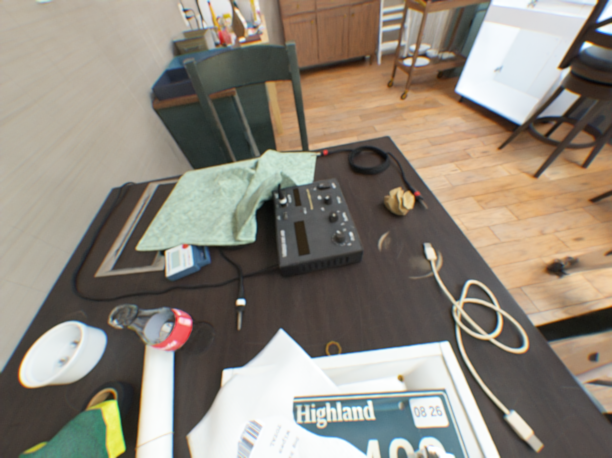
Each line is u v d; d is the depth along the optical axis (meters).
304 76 3.165
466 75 2.095
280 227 0.429
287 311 0.379
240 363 0.337
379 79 2.819
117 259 0.487
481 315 0.343
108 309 0.416
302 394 0.294
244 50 0.712
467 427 0.261
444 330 0.336
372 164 0.599
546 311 1.004
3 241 0.418
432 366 0.301
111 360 0.360
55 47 0.594
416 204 0.496
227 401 0.291
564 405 0.272
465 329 0.325
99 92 0.710
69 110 0.598
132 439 0.295
